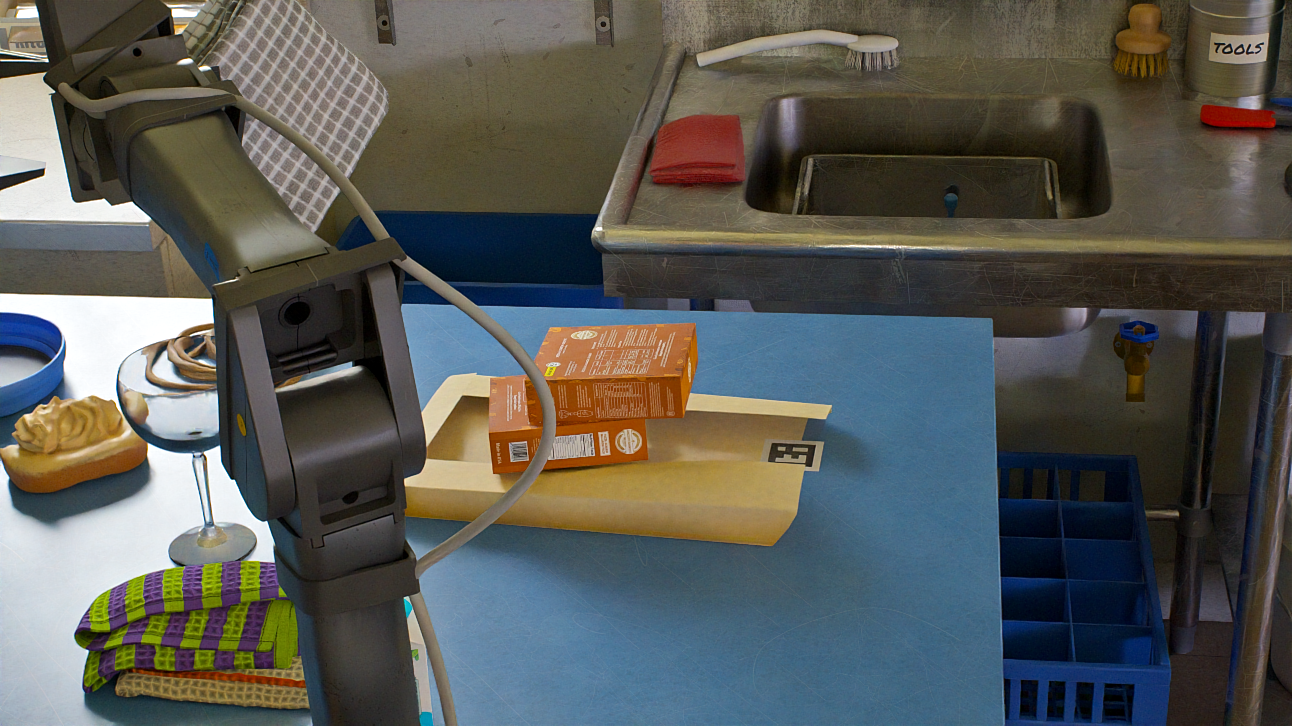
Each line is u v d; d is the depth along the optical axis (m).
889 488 1.724
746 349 1.959
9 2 2.782
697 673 1.504
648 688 1.490
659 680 1.498
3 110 2.577
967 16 2.649
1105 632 2.491
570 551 1.656
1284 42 2.610
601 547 1.660
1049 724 2.435
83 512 1.739
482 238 2.904
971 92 2.561
